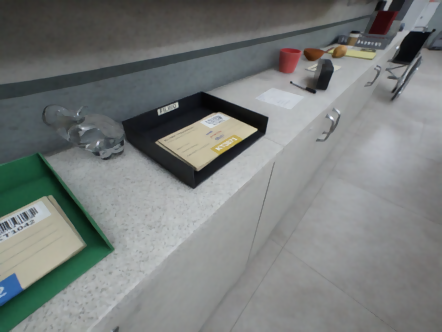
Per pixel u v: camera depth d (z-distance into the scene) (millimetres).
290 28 1050
